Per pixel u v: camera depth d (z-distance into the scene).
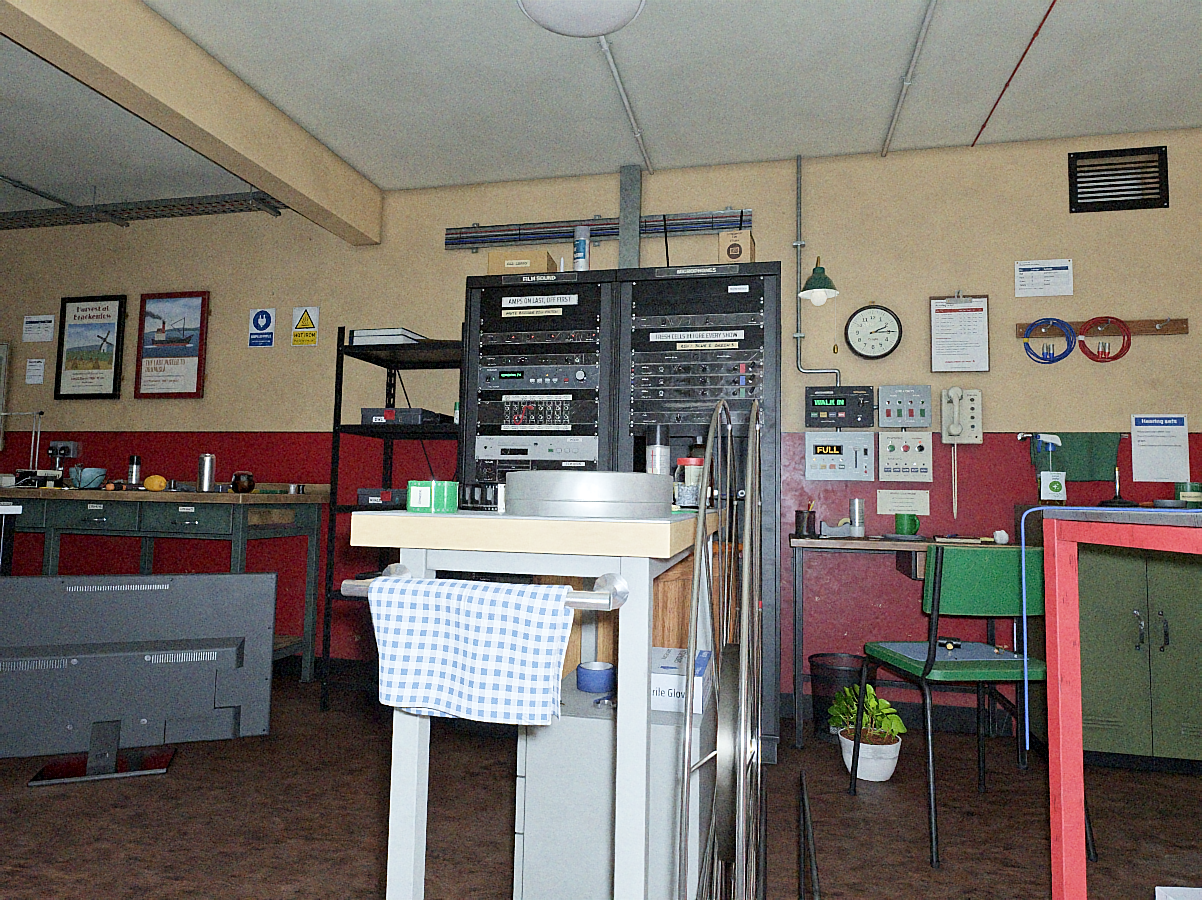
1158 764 2.560
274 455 3.741
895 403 3.036
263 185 3.009
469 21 2.364
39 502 3.294
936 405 3.066
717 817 0.987
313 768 2.425
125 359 3.989
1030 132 2.996
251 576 2.558
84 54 2.119
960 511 3.015
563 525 0.749
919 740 2.837
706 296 2.719
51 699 2.311
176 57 2.427
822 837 2.004
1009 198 3.065
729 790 0.979
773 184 3.287
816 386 3.111
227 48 2.536
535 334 2.856
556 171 3.448
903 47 2.453
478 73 2.656
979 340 3.031
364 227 3.548
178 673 2.438
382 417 3.151
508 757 2.563
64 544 3.984
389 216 3.700
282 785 2.281
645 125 3.004
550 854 1.202
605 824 1.186
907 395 3.028
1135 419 2.899
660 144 3.163
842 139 3.086
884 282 3.150
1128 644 2.569
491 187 3.589
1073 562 1.283
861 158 3.211
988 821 2.127
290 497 3.328
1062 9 2.248
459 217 3.615
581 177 3.490
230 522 3.070
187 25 2.414
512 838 1.962
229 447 3.803
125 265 4.037
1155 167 2.951
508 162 3.365
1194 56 2.469
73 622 2.366
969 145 3.116
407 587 0.688
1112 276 2.958
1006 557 1.940
